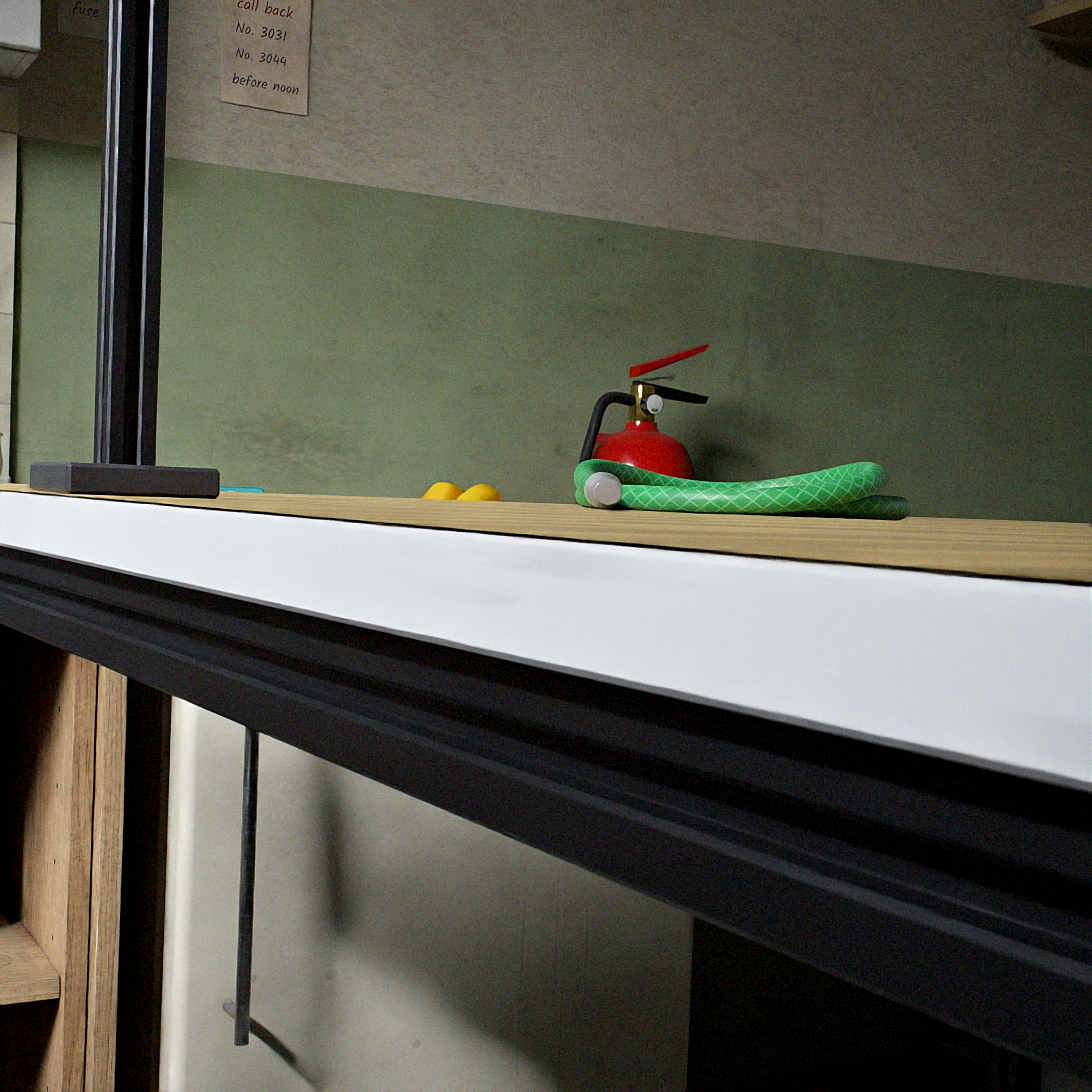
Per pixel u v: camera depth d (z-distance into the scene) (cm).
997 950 19.1
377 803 134.3
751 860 23.2
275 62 185.8
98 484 58.4
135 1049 137.2
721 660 22.2
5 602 66.2
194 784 126.4
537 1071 143.5
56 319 175.2
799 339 226.3
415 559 30.7
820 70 225.6
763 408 223.8
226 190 183.9
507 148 201.7
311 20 187.9
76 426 176.9
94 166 176.4
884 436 235.1
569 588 25.8
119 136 60.1
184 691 45.8
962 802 19.6
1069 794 18.2
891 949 20.6
